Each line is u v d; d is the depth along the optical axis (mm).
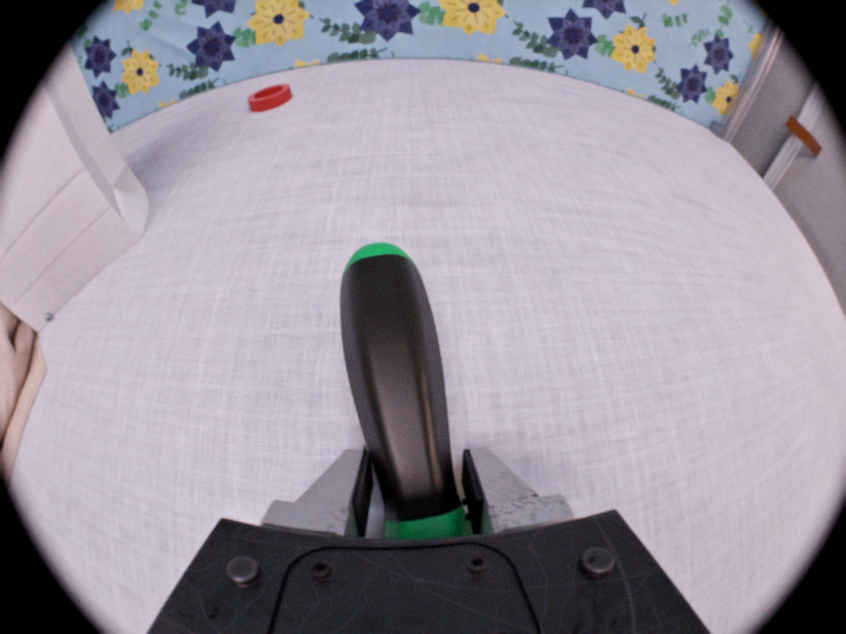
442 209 184
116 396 113
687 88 338
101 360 122
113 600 54
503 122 253
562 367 137
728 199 246
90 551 64
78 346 124
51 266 110
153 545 80
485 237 174
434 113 254
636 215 198
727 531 89
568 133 255
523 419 125
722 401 127
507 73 346
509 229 178
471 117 253
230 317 142
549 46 332
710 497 101
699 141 334
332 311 146
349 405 125
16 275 82
